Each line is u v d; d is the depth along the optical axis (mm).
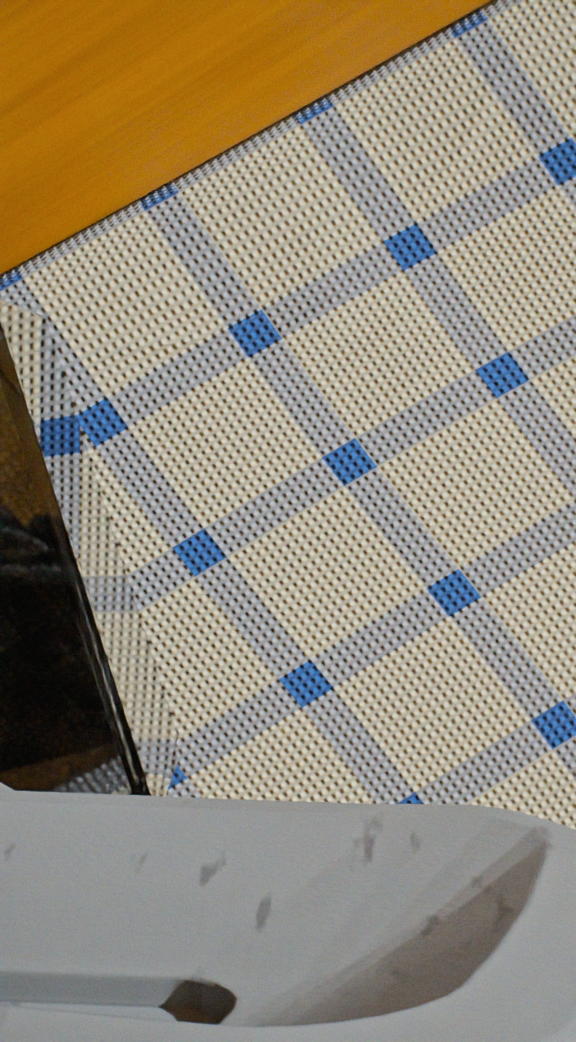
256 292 437
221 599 439
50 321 437
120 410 437
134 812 206
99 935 184
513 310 437
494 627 439
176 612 439
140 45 437
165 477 438
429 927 184
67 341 437
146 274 437
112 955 180
